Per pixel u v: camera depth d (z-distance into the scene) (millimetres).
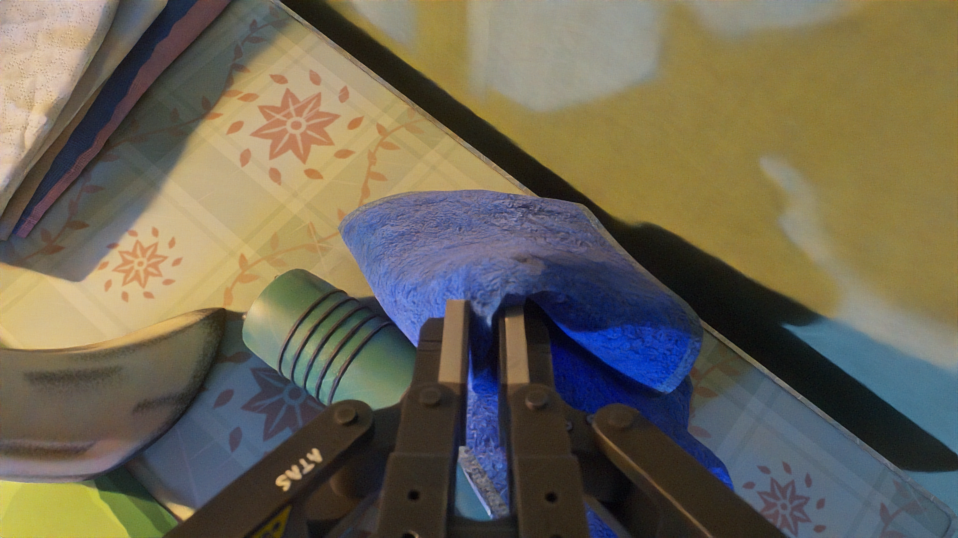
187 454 254
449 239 250
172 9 317
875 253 218
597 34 229
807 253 241
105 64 288
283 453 134
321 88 314
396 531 113
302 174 298
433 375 162
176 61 315
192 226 286
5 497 244
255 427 258
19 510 242
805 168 211
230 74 314
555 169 320
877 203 202
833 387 299
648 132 251
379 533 112
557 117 285
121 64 307
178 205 289
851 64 173
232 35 322
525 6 244
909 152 181
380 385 226
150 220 286
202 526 119
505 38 267
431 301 203
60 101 276
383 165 302
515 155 337
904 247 208
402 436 138
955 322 218
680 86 221
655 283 219
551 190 339
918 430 279
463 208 267
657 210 287
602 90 250
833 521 258
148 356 238
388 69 361
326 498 148
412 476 123
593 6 220
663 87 227
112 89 300
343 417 140
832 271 240
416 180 300
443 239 251
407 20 308
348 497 147
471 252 226
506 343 167
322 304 239
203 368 259
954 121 166
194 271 279
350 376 228
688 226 280
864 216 210
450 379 155
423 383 152
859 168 197
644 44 218
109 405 219
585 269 206
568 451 135
